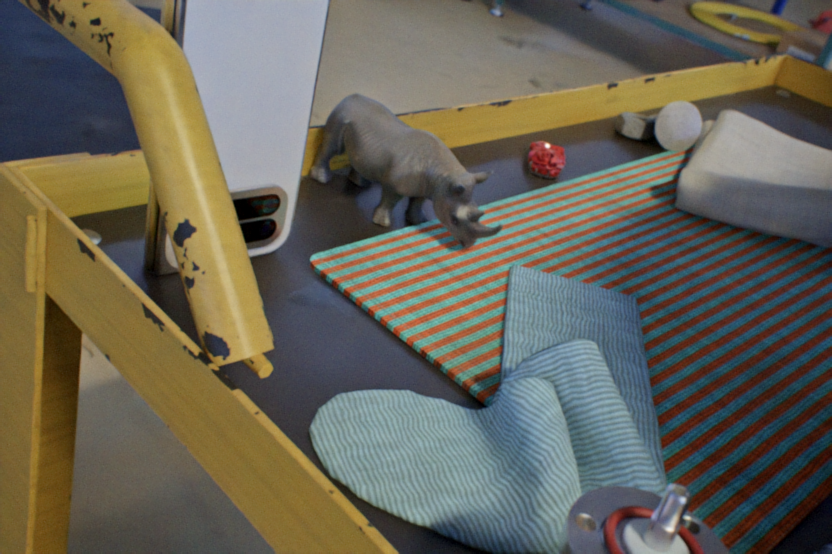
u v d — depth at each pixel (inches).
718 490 15.73
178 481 53.39
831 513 16.14
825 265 24.26
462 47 135.17
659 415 17.14
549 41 147.43
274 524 13.43
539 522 13.39
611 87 30.31
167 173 13.97
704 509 15.25
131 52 14.02
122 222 19.01
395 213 21.94
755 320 20.99
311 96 17.62
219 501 52.77
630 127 29.37
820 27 165.06
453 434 15.42
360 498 13.94
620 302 20.08
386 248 20.15
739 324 20.68
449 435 15.37
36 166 17.80
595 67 140.72
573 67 138.41
